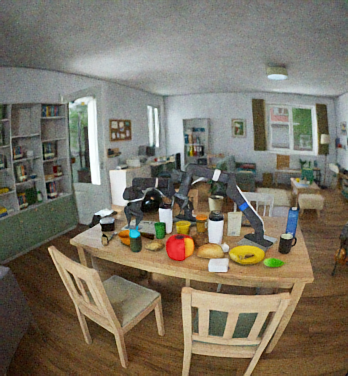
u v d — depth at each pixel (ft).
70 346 3.783
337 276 5.342
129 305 3.823
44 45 6.399
